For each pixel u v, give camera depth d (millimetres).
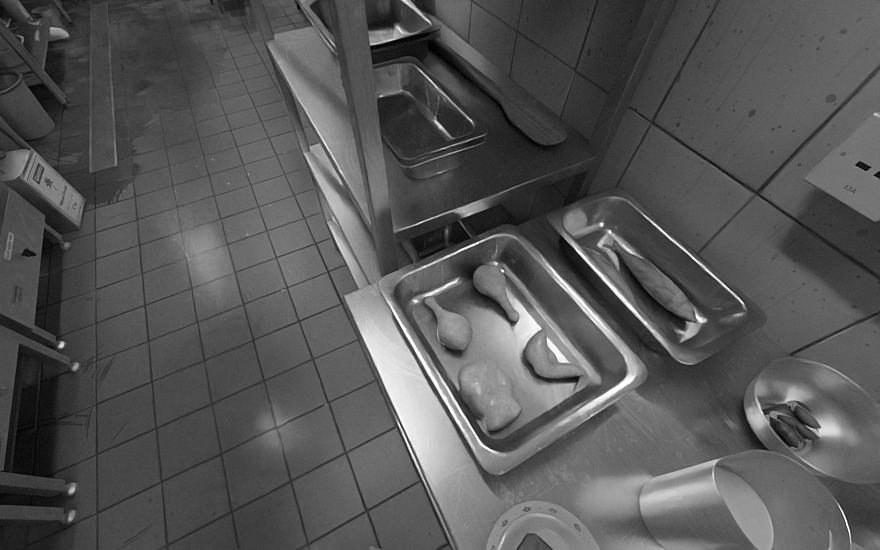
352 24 352
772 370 500
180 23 3238
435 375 480
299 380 1426
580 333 553
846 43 394
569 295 548
